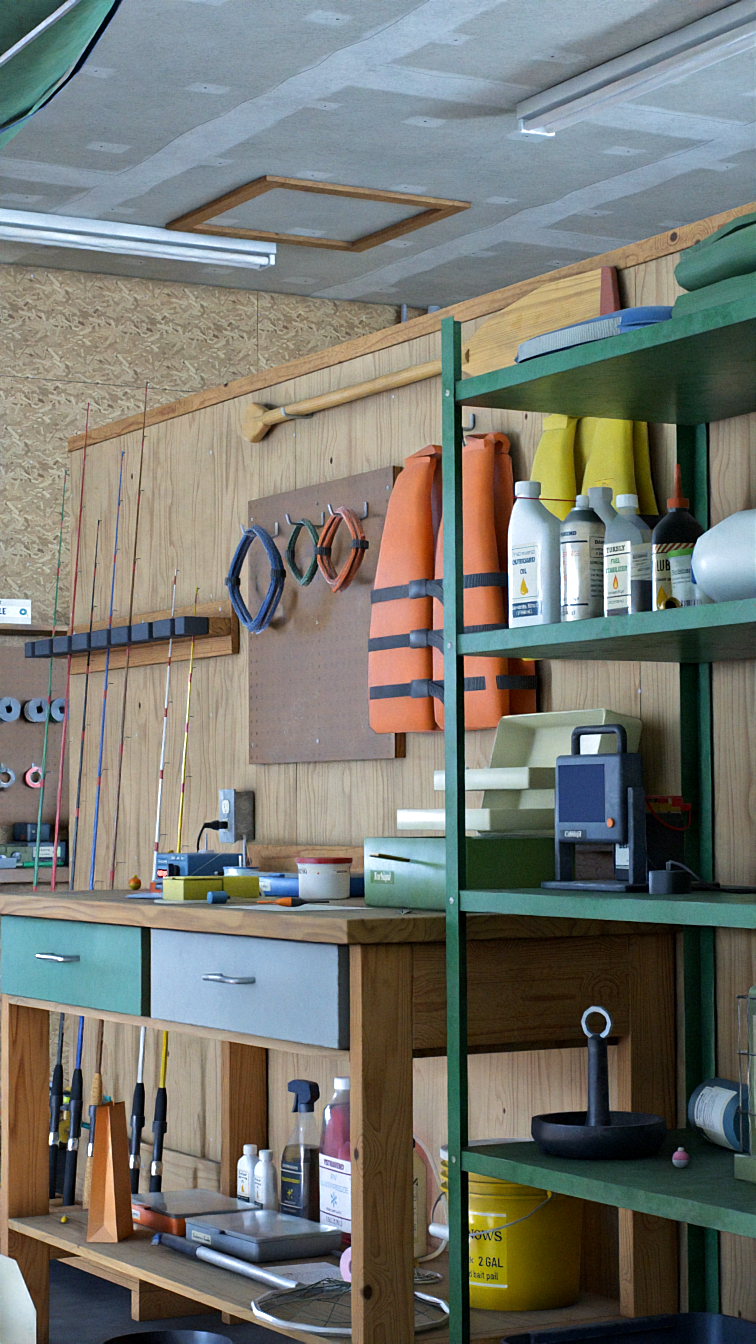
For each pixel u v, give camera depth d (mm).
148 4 5408
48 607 7950
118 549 5857
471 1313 3988
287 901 4104
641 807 3588
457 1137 3687
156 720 5788
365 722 4877
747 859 3868
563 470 4201
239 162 6727
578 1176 3418
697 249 3364
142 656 5812
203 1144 5517
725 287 3282
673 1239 3988
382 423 4898
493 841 3890
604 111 6255
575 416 4239
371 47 5718
